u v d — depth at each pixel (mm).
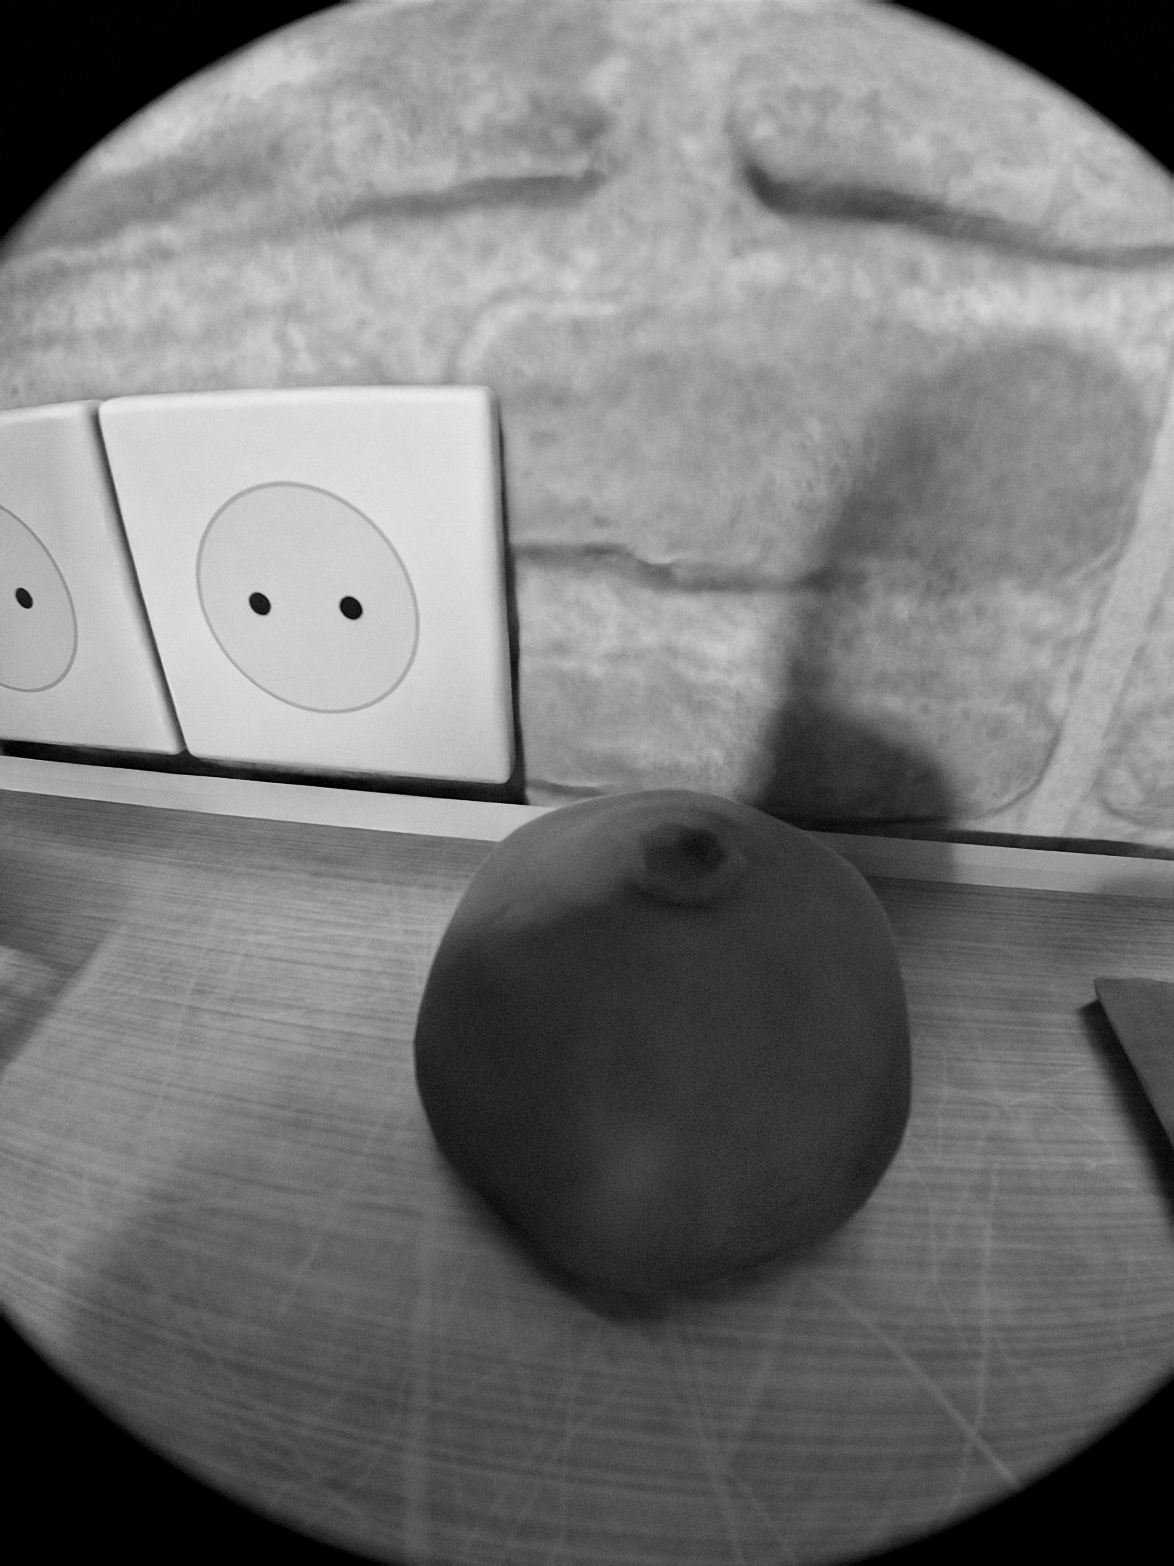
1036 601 146
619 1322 89
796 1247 96
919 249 115
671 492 140
